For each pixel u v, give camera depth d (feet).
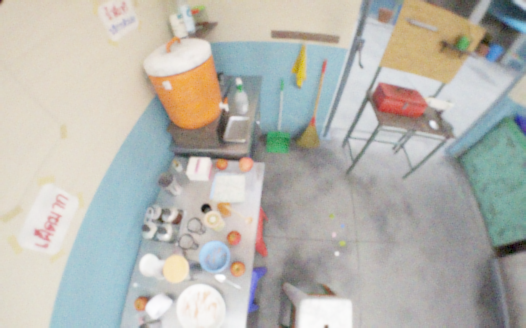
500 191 4.295
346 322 2.251
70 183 1.523
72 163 1.535
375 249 4.799
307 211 5.488
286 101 5.616
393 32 3.170
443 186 5.813
